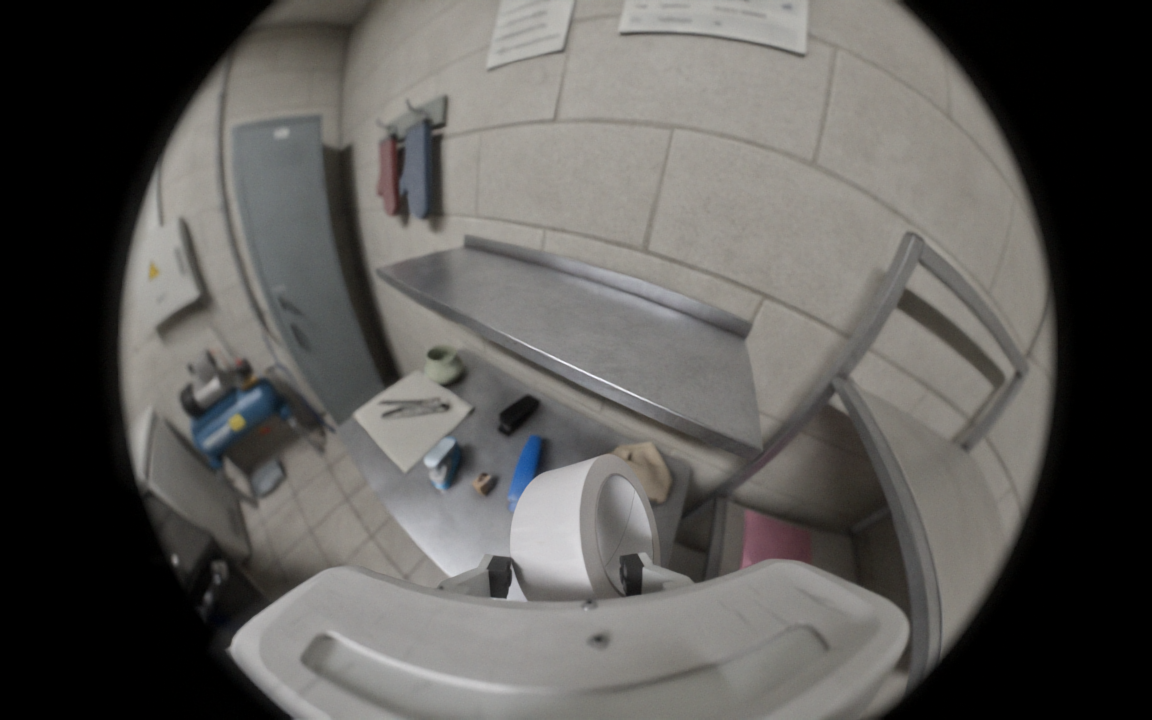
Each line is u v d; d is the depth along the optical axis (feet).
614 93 0.915
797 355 1.130
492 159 1.423
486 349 2.524
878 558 0.836
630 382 0.770
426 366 2.055
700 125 0.845
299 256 1.989
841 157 0.587
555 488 0.399
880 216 0.597
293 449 2.967
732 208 0.983
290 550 1.602
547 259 1.605
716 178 0.947
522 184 1.432
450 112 1.332
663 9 0.522
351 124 1.954
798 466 1.408
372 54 1.174
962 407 0.506
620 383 0.759
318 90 1.340
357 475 3.231
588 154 1.162
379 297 3.677
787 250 0.938
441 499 1.324
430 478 1.419
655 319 1.199
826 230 0.790
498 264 1.559
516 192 1.482
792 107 0.590
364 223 2.842
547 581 0.285
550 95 1.035
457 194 1.721
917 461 0.381
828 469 1.278
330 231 2.285
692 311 1.317
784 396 1.268
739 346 1.127
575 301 1.218
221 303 1.401
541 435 1.935
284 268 1.835
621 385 0.751
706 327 1.239
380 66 1.254
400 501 1.218
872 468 1.062
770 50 0.468
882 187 0.530
